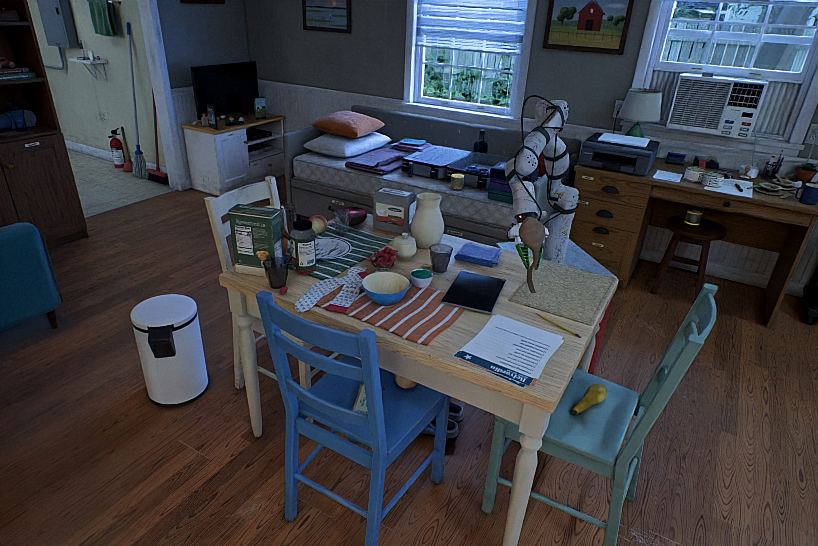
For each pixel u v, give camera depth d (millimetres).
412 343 1537
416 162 3683
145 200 4584
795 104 3173
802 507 2007
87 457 2084
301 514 1895
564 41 3630
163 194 4733
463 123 4149
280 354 1545
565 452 1657
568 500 1994
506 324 1644
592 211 3376
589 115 3741
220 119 4866
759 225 3416
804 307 3373
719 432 2346
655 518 1939
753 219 3421
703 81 3224
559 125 1845
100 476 2007
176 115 4590
